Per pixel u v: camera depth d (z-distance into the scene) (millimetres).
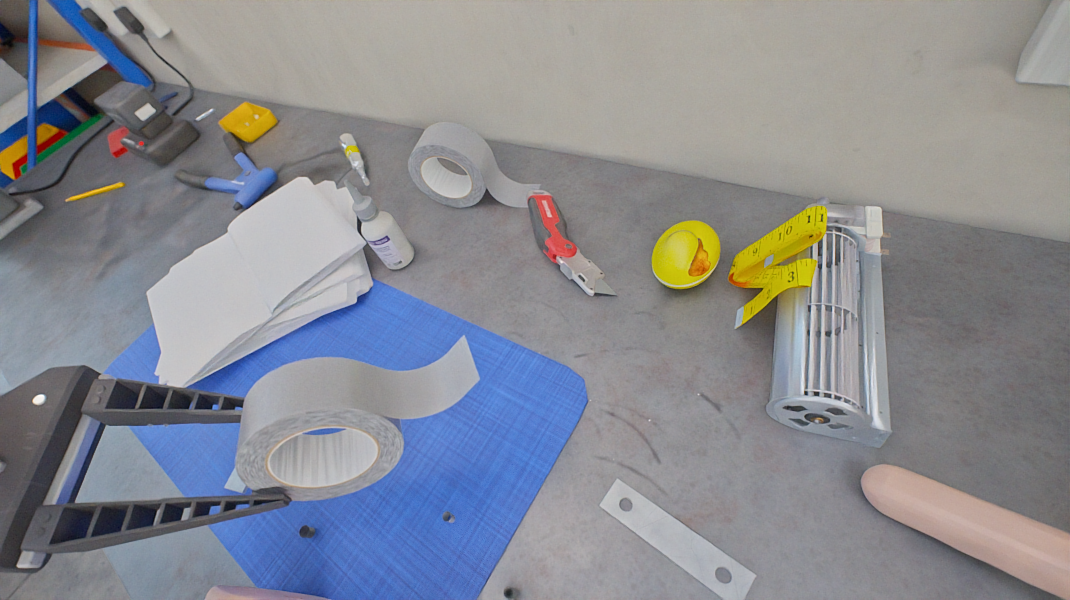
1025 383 300
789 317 320
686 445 335
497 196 532
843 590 267
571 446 358
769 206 436
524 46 497
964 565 259
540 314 438
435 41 564
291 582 355
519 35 489
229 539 390
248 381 490
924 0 298
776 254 359
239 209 691
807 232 321
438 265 514
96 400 268
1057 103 302
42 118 1688
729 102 421
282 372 260
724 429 334
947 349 324
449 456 379
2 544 224
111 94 848
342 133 755
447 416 400
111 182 909
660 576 294
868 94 356
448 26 534
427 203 583
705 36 387
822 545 281
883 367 303
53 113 1706
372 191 633
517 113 586
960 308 337
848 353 295
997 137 334
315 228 550
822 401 274
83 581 1386
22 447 245
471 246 516
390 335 471
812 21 338
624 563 304
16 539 232
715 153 472
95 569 1399
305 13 663
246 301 517
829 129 392
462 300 474
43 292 730
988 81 312
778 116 406
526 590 310
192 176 773
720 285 402
